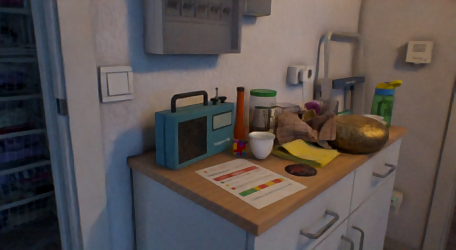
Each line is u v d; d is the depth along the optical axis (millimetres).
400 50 1581
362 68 1725
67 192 726
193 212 642
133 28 744
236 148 823
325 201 736
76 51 649
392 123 1665
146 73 793
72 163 699
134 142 806
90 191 730
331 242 819
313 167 757
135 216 830
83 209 726
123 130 776
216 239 603
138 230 831
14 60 1506
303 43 1318
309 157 791
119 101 754
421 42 1477
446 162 1513
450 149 1493
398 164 1679
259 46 1106
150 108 822
